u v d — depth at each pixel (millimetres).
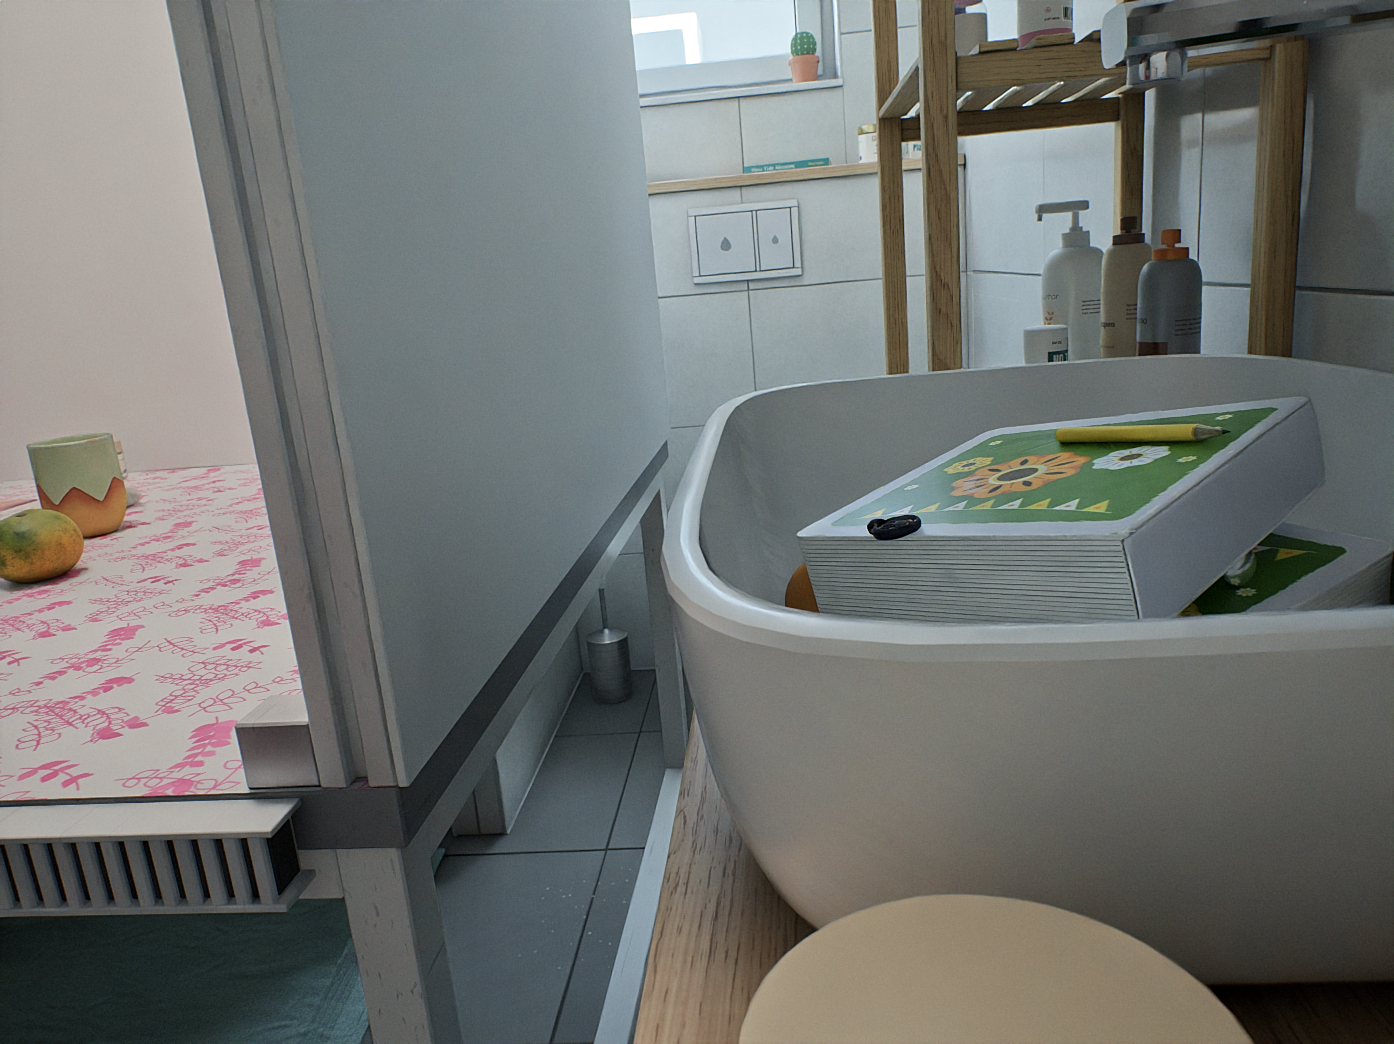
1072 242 1079
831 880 257
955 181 808
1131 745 216
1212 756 216
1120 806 223
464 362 608
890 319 1183
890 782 231
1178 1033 157
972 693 217
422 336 543
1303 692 209
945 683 217
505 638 654
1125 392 659
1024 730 218
